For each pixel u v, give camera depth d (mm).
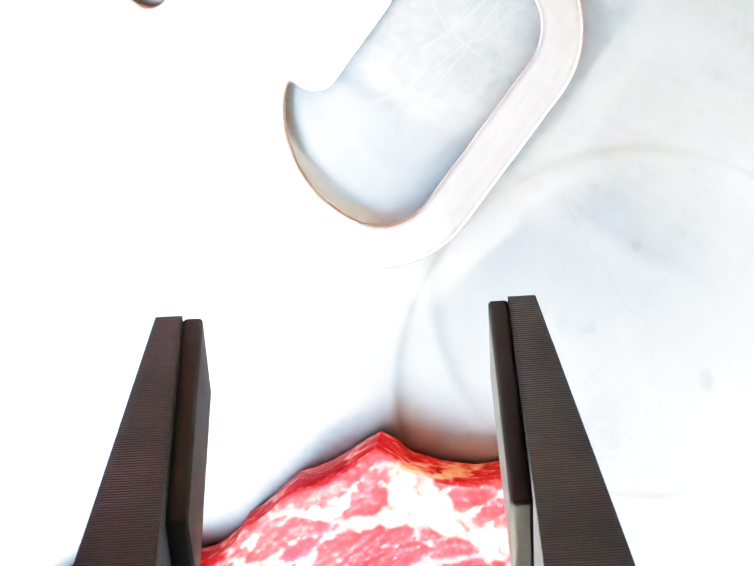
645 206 284
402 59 284
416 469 283
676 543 292
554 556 185
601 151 284
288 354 292
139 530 191
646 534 292
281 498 284
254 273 290
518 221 286
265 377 292
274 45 282
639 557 292
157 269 291
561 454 198
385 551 284
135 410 208
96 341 293
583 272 286
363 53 284
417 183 286
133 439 204
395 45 283
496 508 282
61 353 294
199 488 209
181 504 198
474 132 285
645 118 282
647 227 285
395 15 283
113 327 293
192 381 213
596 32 281
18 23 287
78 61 287
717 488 290
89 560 188
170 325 221
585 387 289
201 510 209
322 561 285
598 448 290
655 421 289
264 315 291
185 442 205
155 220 290
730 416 288
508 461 201
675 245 285
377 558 284
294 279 290
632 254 286
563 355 289
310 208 284
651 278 286
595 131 283
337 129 286
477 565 283
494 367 215
